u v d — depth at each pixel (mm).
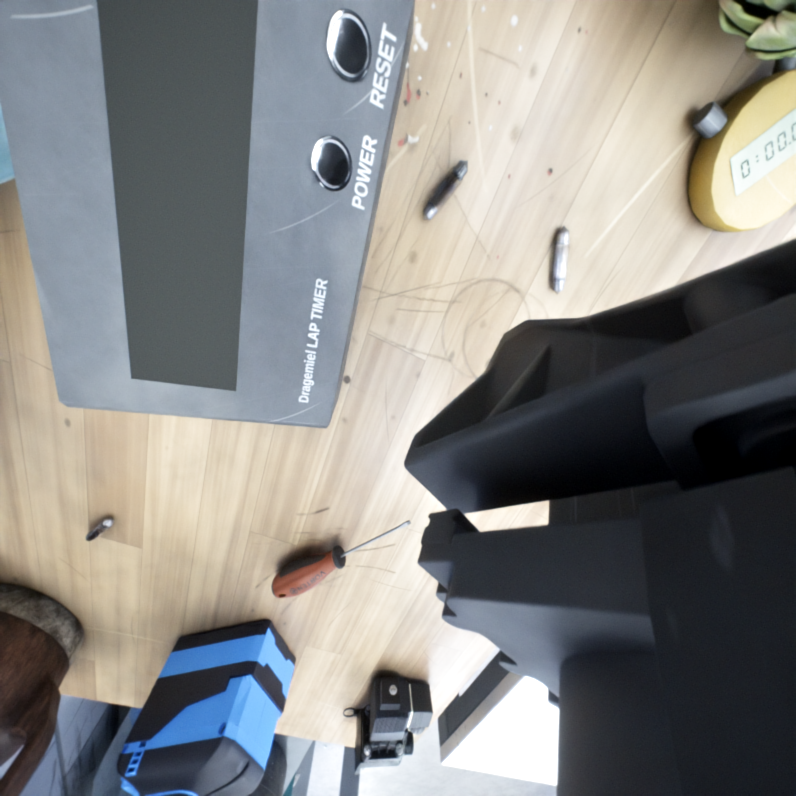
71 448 246
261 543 293
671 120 170
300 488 267
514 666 66
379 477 264
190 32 109
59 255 125
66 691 390
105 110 111
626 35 155
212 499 270
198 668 312
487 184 180
